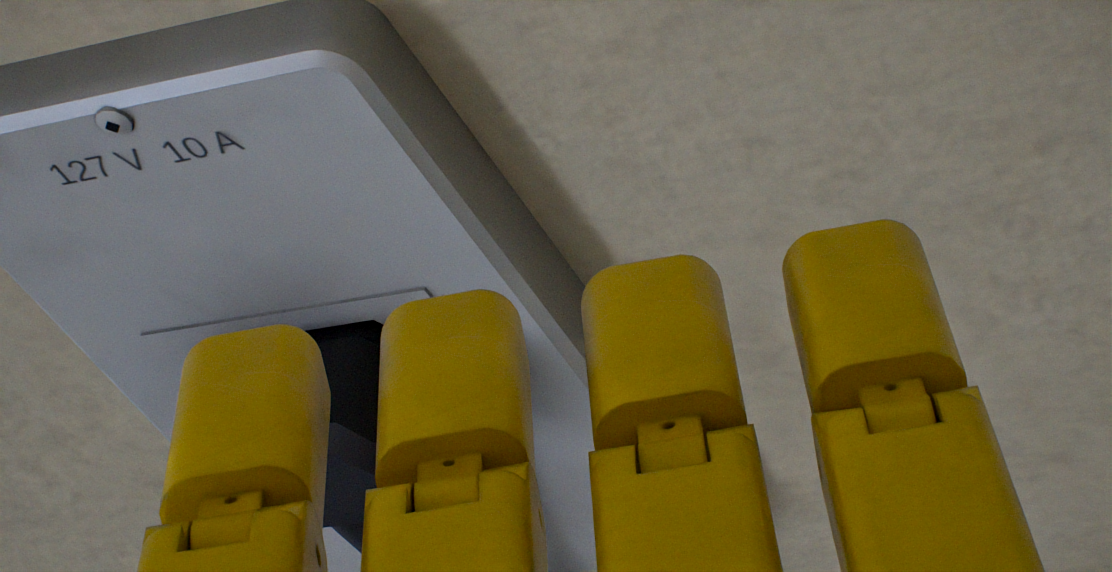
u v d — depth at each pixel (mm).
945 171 355
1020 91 340
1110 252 362
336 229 372
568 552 427
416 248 372
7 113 367
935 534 223
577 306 386
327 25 346
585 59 351
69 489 460
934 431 238
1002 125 346
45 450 452
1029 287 371
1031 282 370
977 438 236
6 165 374
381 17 350
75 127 365
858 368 253
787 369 396
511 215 373
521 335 276
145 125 361
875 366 252
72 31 365
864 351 254
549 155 367
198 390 270
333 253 376
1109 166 348
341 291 383
